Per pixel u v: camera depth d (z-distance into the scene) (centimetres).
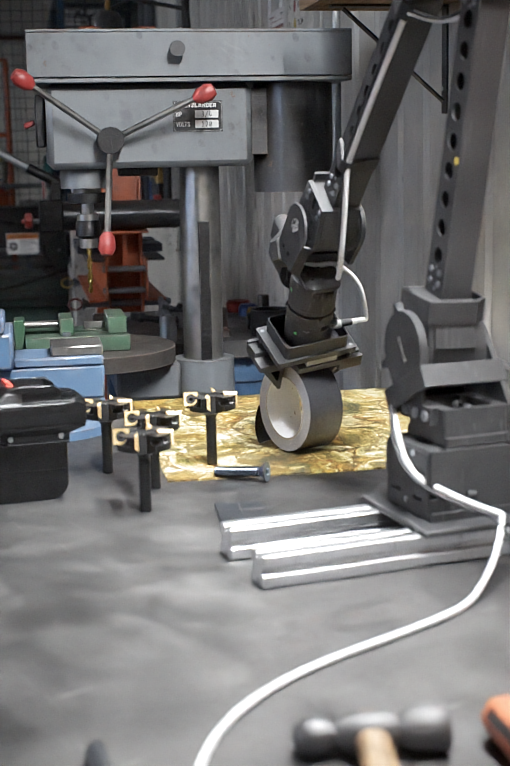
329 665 94.5
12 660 96.6
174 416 142.6
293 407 165.5
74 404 138.1
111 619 104.8
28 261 598.3
